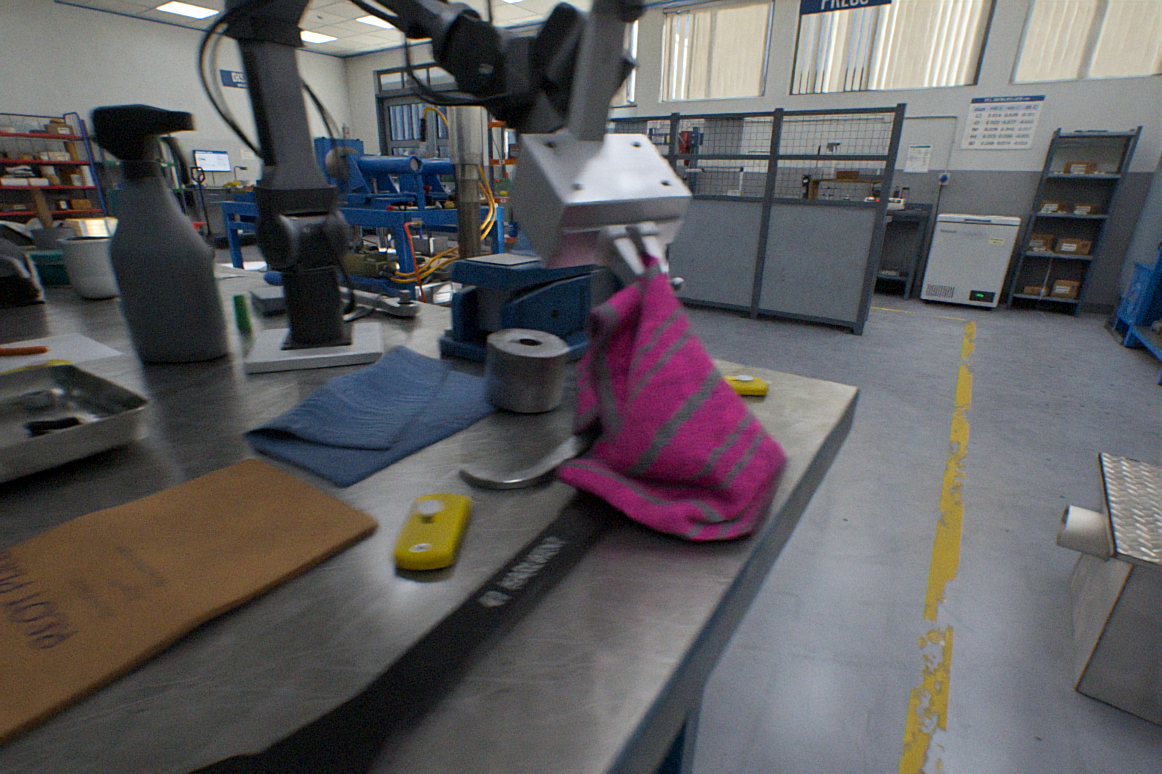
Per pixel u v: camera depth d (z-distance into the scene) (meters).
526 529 0.347
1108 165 5.026
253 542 0.321
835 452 0.538
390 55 9.568
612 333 0.376
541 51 0.432
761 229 4.565
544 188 0.387
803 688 1.302
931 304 5.619
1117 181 5.023
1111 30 4.805
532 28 7.905
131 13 7.600
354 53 9.971
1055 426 2.769
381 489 0.388
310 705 0.227
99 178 7.692
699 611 0.283
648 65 7.136
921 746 1.166
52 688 0.227
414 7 0.464
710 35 6.658
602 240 0.394
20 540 0.325
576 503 0.363
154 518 0.340
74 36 7.206
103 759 0.204
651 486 0.380
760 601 1.577
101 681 0.232
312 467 0.412
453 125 2.835
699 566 0.316
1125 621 1.204
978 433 2.675
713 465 0.333
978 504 2.072
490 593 0.281
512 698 0.233
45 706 0.219
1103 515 1.379
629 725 0.222
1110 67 4.873
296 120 0.594
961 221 5.254
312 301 0.639
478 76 0.454
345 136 3.950
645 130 4.927
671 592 0.296
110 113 0.557
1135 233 4.798
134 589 0.279
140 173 0.576
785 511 0.380
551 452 0.431
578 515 0.350
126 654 0.243
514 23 7.938
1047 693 1.293
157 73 8.000
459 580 0.302
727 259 4.821
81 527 0.326
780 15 6.146
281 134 0.582
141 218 0.587
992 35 5.214
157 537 0.320
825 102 6.150
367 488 0.389
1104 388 3.320
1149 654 1.193
